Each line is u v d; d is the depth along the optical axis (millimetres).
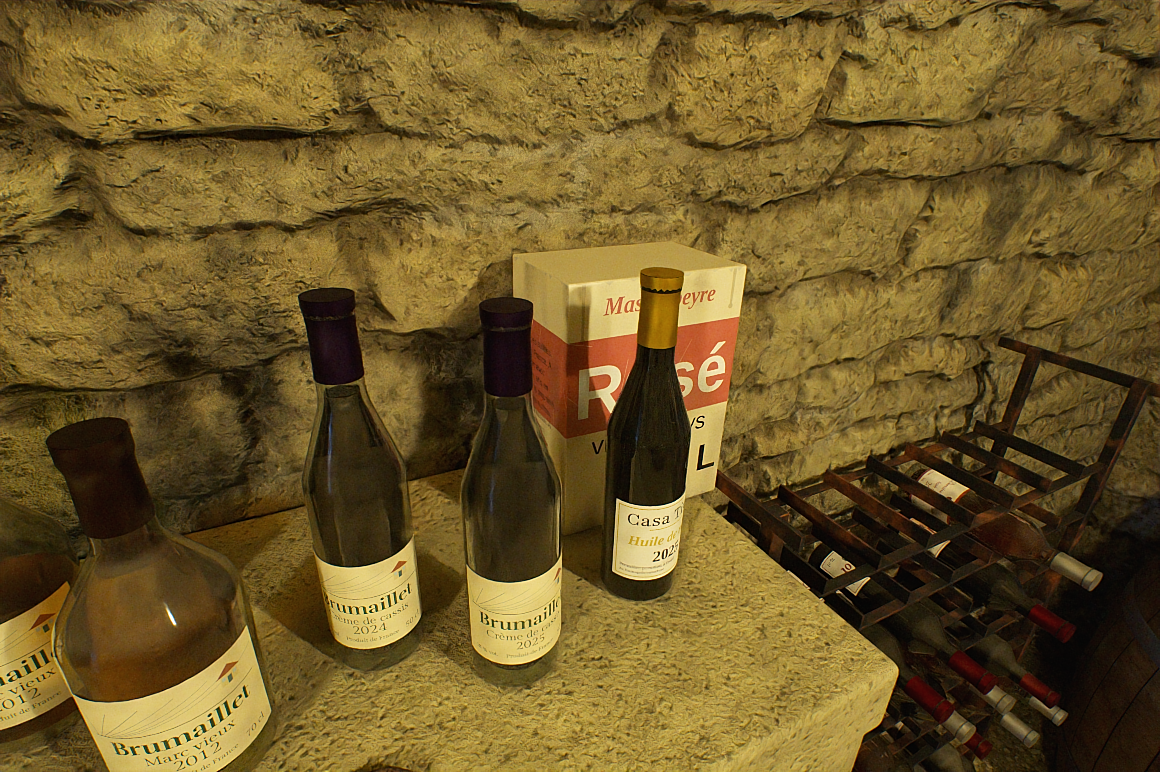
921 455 1028
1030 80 775
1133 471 1723
